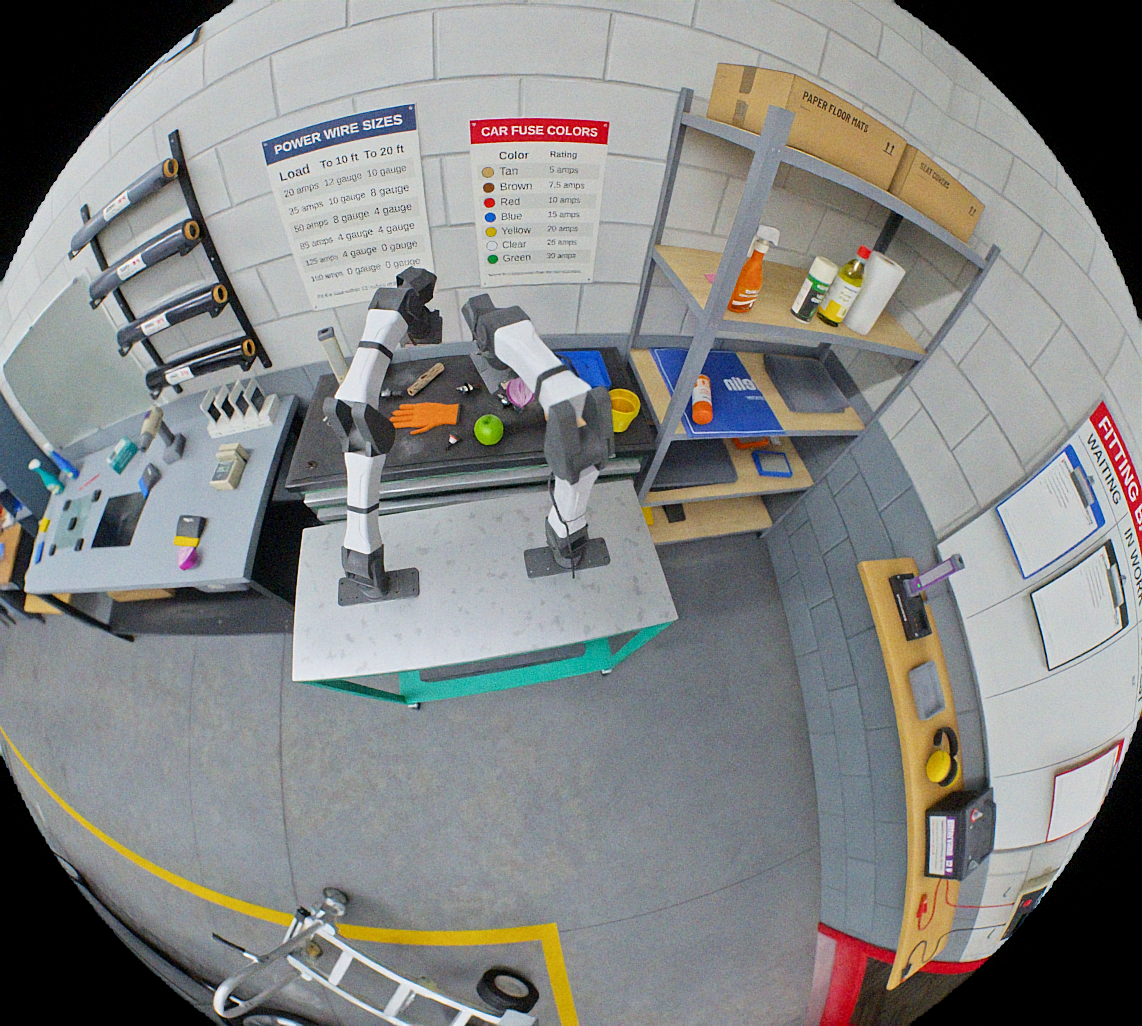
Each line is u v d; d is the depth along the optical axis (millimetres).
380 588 775
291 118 487
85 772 877
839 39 334
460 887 1162
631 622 827
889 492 1192
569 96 613
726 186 844
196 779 1169
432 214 836
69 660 1208
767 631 1821
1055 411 477
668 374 1289
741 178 819
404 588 817
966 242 573
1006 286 542
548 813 1361
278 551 1620
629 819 1361
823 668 1526
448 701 1570
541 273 1054
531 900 1158
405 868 1176
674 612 844
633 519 960
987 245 553
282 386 1194
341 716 1478
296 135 530
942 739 747
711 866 1246
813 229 952
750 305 805
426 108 583
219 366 920
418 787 1368
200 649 1510
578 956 1021
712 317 783
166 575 838
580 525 753
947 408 891
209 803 1127
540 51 499
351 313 1036
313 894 1027
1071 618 404
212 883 891
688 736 1552
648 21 426
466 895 1146
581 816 1362
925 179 465
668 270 931
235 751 1298
